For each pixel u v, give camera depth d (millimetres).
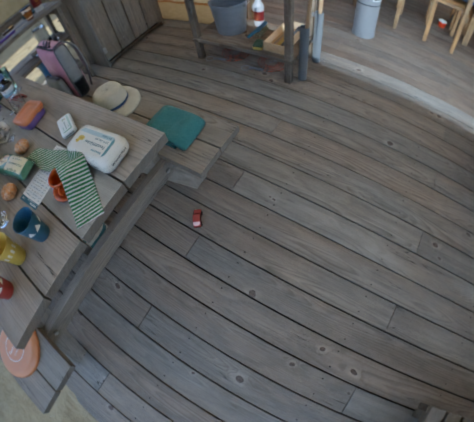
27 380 749
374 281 1257
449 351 1050
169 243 1437
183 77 2000
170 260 1398
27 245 658
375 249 1324
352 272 1289
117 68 2188
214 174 1591
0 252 594
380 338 1138
